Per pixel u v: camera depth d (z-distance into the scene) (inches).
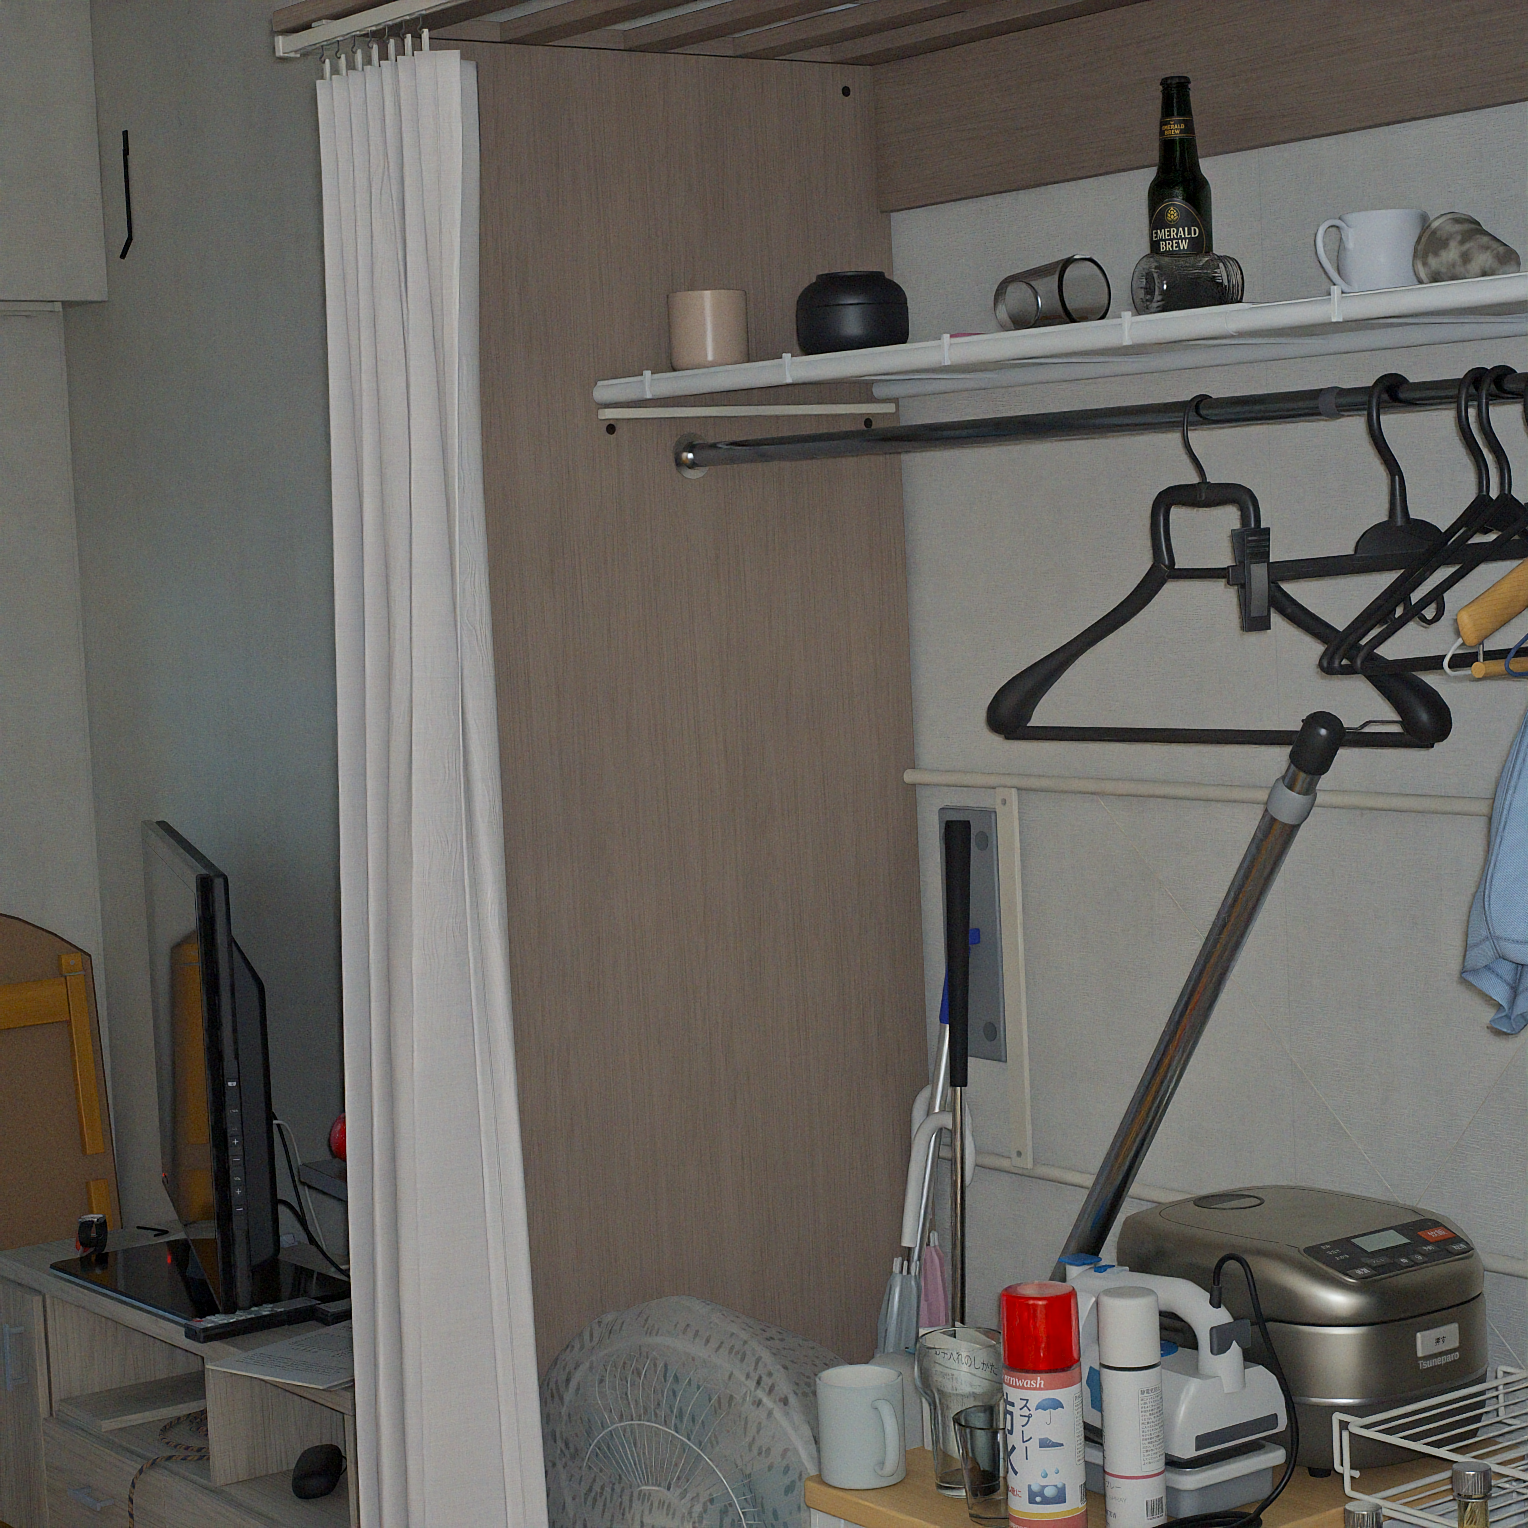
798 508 135.39
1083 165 126.83
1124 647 129.02
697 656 132.50
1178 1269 111.57
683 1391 120.11
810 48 131.40
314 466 182.63
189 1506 168.91
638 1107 131.40
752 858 134.49
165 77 193.77
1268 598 99.97
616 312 129.60
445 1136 116.83
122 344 201.62
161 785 202.26
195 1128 169.54
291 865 188.88
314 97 179.13
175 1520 170.48
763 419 134.16
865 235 137.10
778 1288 135.98
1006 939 133.98
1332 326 111.09
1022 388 132.76
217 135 188.93
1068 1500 102.18
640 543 130.63
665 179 130.84
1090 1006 132.46
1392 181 115.55
